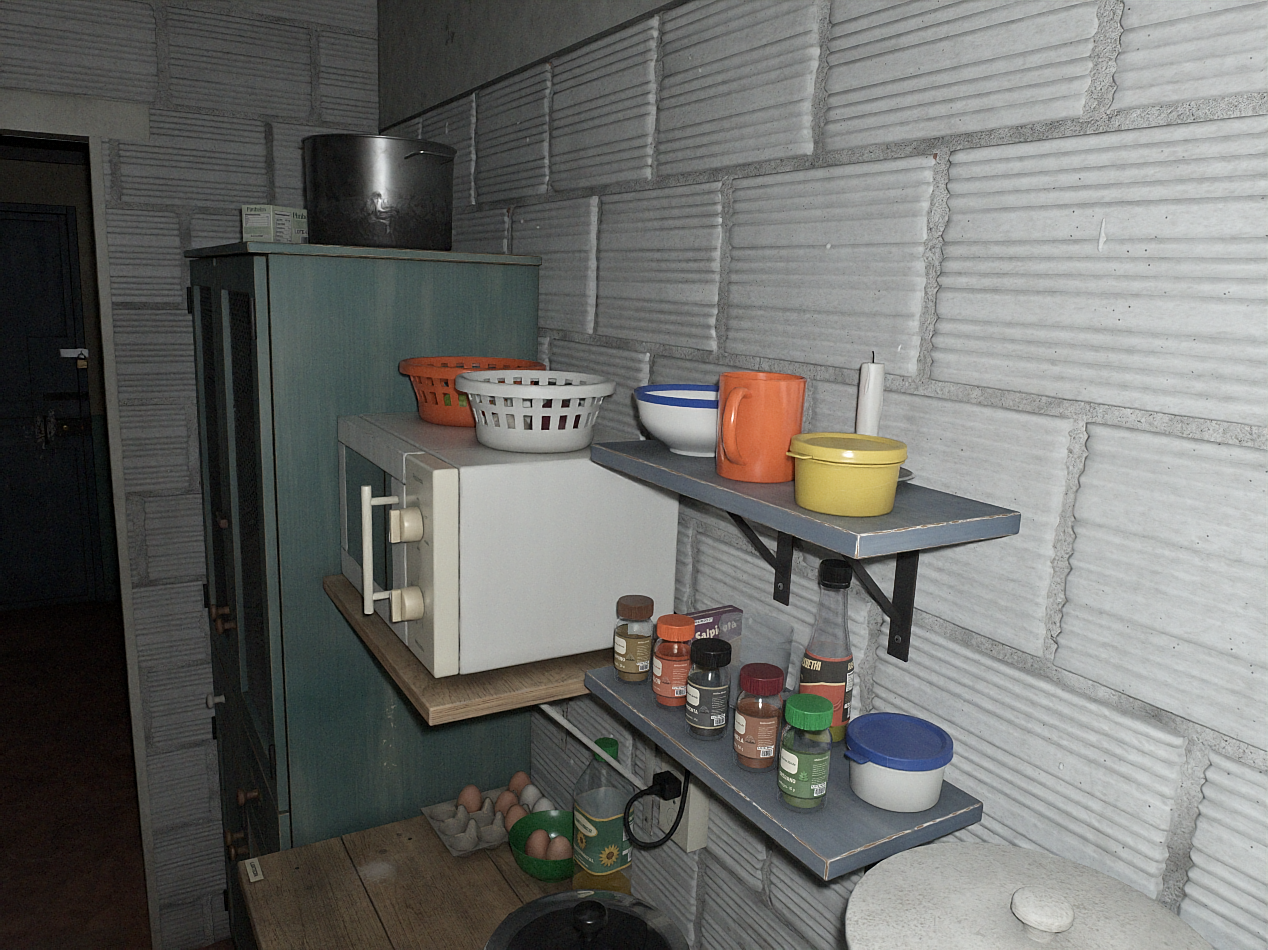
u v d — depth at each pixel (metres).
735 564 1.144
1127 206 0.688
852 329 0.945
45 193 4.512
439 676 1.066
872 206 0.909
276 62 2.148
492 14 1.655
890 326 0.902
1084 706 0.747
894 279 0.891
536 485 1.080
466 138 1.810
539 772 1.718
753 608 1.120
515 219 1.635
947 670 0.868
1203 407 0.651
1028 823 0.801
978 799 0.846
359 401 1.444
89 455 4.829
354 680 1.528
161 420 2.173
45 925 2.512
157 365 2.145
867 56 0.904
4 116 1.900
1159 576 0.688
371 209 1.447
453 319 1.496
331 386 1.418
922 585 0.889
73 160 4.402
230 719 2.007
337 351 1.412
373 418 1.354
